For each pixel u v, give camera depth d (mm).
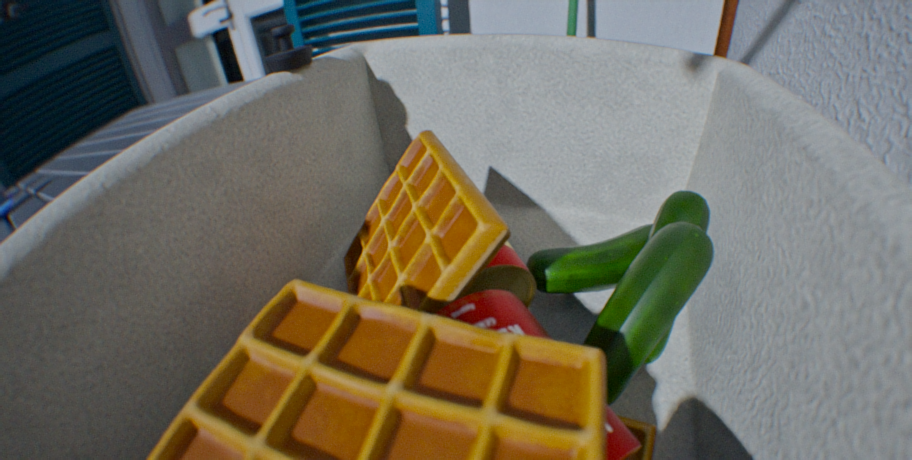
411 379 122
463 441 108
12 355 66
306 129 275
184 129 166
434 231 216
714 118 261
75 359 102
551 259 271
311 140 284
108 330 125
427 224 225
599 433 109
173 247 169
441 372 129
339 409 110
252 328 123
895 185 83
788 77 195
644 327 193
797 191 135
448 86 332
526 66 300
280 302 139
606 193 370
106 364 122
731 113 224
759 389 141
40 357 82
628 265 280
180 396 175
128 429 131
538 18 743
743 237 192
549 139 346
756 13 238
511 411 119
